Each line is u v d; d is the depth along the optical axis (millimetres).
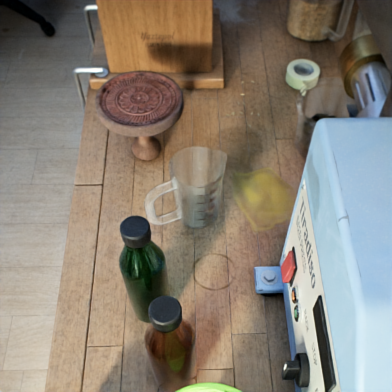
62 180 1781
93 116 738
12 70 2087
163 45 723
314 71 773
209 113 747
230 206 656
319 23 812
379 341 304
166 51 732
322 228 384
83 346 549
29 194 1744
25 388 1386
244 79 789
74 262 605
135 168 687
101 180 674
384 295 307
